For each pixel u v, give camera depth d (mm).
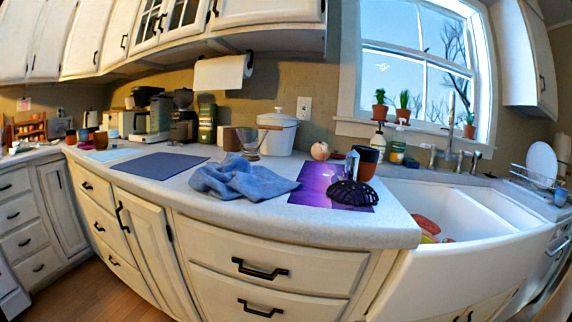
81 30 504
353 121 785
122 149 597
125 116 810
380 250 279
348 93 780
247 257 321
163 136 853
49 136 544
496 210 477
